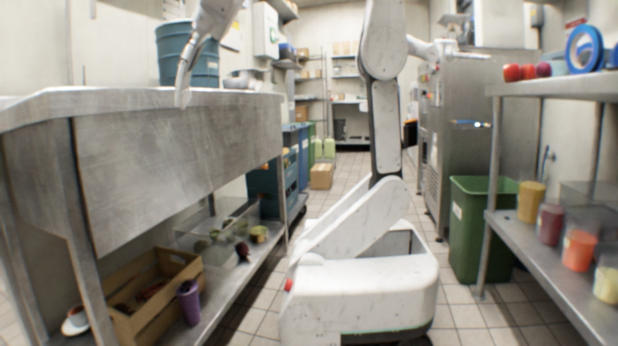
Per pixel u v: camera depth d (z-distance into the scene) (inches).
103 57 38.17
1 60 21.49
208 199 70.32
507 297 43.89
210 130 33.70
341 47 213.33
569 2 42.43
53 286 28.83
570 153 46.31
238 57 88.13
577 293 20.45
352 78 215.64
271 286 55.34
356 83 215.57
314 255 34.83
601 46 16.92
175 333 31.15
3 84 22.08
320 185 119.45
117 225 19.35
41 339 24.38
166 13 53.03
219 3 19.52
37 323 24.21
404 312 29.50
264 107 51.26
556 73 28.32
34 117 14.10
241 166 42.37
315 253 35.46
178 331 31.55
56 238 30.06
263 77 56.97
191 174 29.87
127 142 20.56
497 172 41.12
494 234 46.55
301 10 215.59
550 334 33.15
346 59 214.09
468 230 47.68
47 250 28.45
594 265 23.55
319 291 29.61
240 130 41.91
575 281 22.13
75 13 31.76
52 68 29.03
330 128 227.37
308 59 221.23
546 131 55.75
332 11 209.73
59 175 14.75
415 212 89.21
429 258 33.47
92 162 17.03
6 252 22.41
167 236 55.67
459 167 63.66
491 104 58.99
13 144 18.83
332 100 207.28
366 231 34.64
